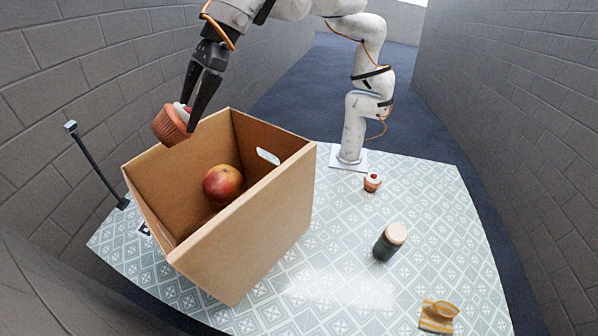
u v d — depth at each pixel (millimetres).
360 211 691
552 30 759
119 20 741
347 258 558
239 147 646
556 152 871
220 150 590
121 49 834
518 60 1207
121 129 994
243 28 249
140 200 355
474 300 396
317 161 898
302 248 586
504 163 1511
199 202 601
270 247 447
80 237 720
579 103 653
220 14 217
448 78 2754
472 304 389
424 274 493
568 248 665
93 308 358
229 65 2225
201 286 286
